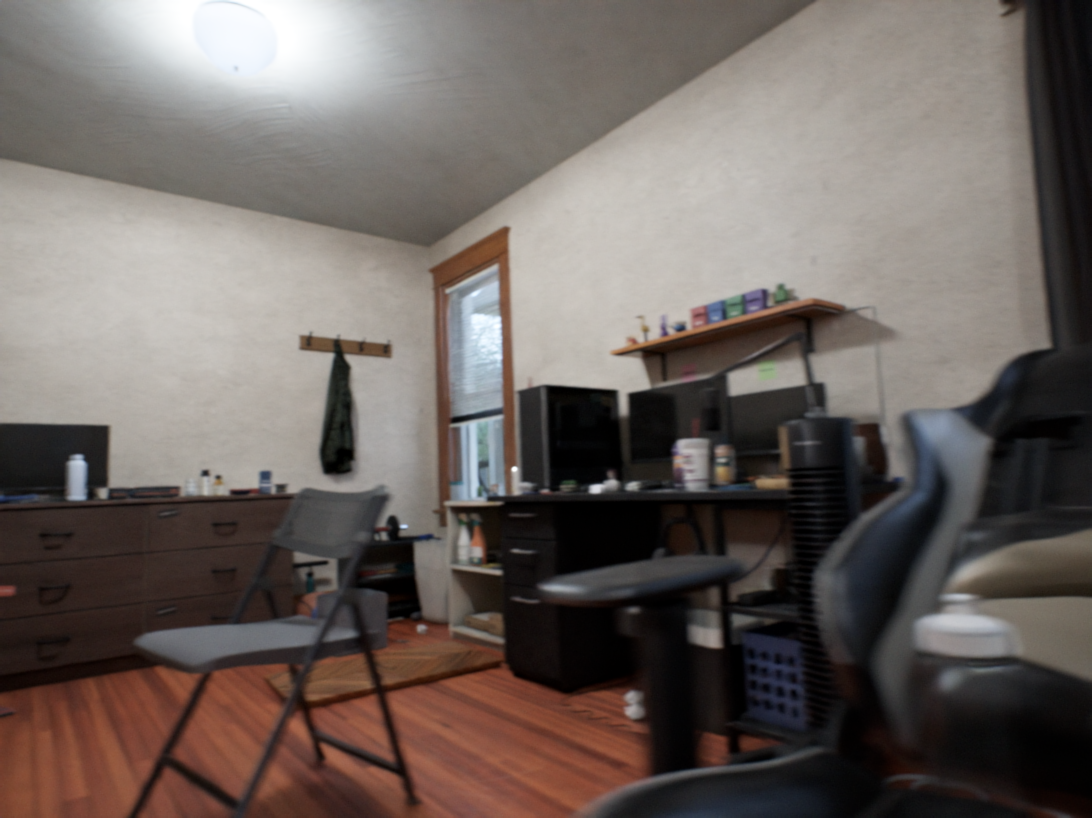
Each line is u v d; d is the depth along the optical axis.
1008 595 0.767
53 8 2.380
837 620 0.778
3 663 2.839
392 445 4.542
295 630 1.790
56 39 2.539
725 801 0.538
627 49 2.736
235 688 2.782
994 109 2.029
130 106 2.989
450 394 4.610
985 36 2.054
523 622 2.706
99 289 3.592
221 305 3.963
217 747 2.131
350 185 3.845
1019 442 1.047
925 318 2.167
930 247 2.161
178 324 3.811
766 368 2.625
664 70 2.887
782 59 2.611
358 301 4.498
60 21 2.446
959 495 1.007
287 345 4.177
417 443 4.659
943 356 2.121
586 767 1.868
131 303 3.678
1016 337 1.966
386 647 3.389
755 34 2.676
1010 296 1.981
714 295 2.836
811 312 2.393
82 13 2.410
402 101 3.037
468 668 2.852
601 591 0.565
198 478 3.792
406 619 4.120
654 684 0.643
